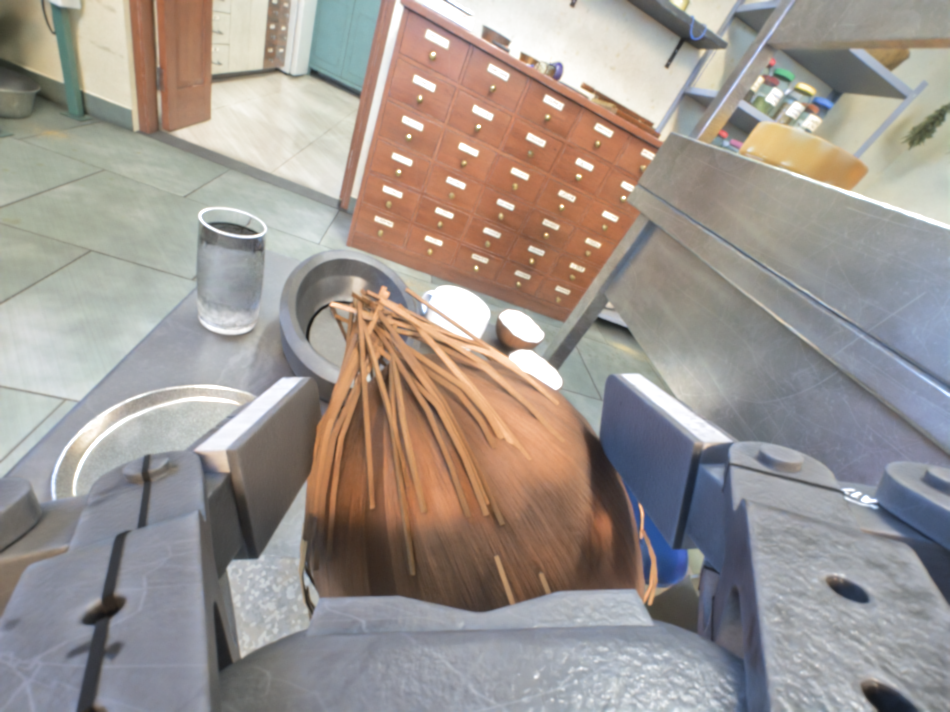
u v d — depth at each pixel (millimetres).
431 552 73
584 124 1620
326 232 1917
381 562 75
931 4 328
